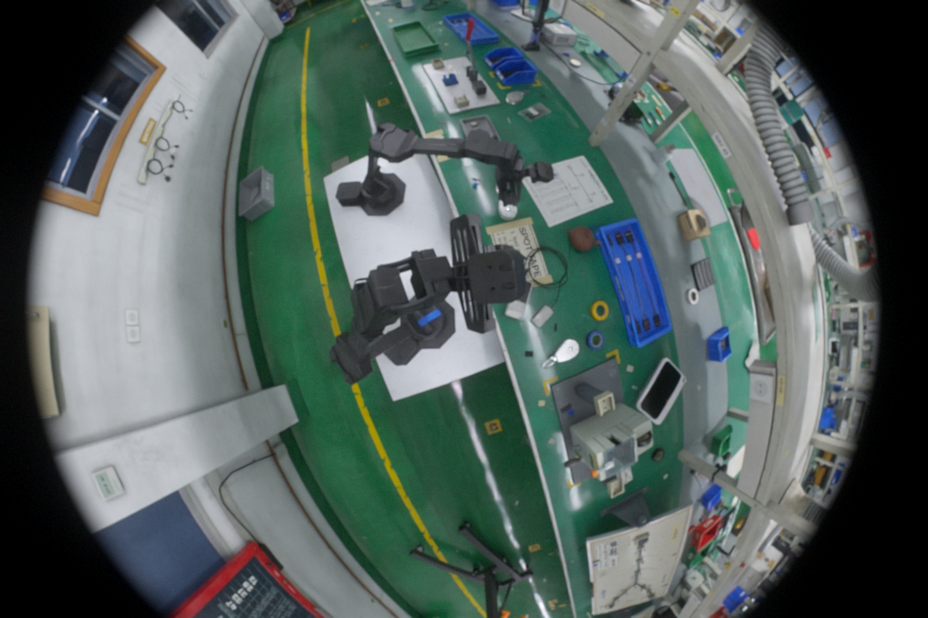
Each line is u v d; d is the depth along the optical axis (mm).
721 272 696
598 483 690
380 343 622
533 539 1424
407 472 1513
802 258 198
